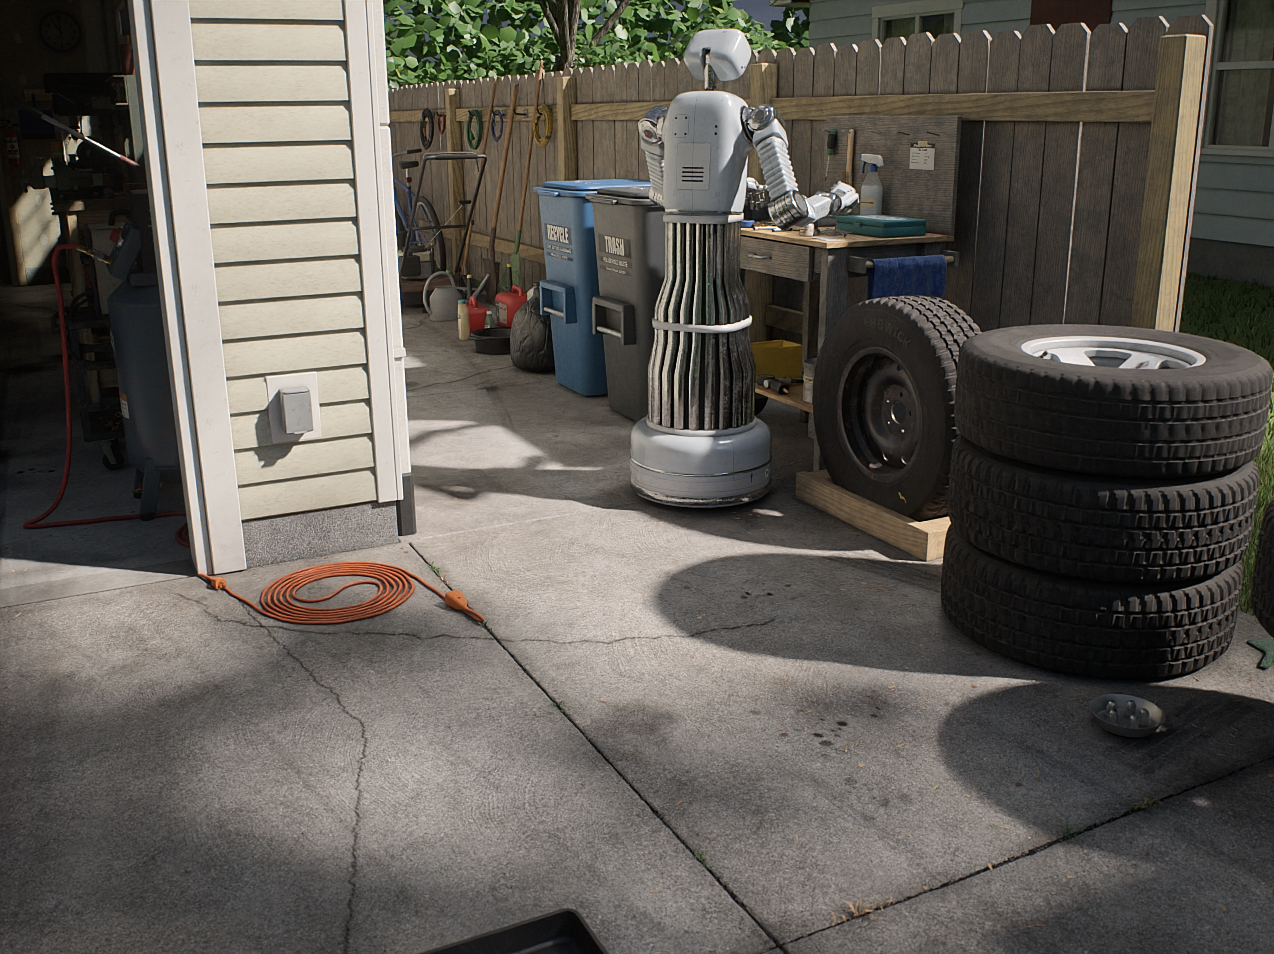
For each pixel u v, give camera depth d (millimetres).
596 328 4866
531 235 7786
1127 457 2426
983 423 2628
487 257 8617
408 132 9987
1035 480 2531
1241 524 2527
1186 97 3171
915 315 3317
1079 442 2453
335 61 3041
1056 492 2502
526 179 7373
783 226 3412
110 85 6948
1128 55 3395
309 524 3337
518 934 1748
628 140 6341
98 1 8847
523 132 7668
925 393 3279
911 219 3994
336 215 3136
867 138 4329
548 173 7389
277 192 3053
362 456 3346
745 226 4291
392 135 10441
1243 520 2529
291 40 2969
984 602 2699
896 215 4244
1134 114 3359
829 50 4663
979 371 2626
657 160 3789
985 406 2612
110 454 4183
